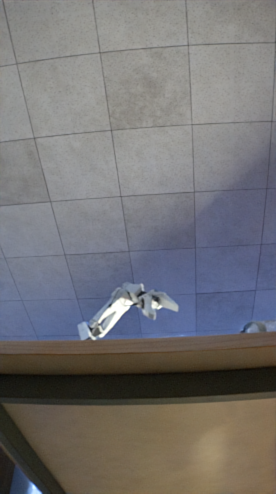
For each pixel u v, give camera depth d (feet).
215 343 2.210
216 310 12.249
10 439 2.746
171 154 9.075
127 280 11.572
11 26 7.337
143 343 2.261
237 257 10.908
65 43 7.566
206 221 10.197
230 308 12.178
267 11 6.990
